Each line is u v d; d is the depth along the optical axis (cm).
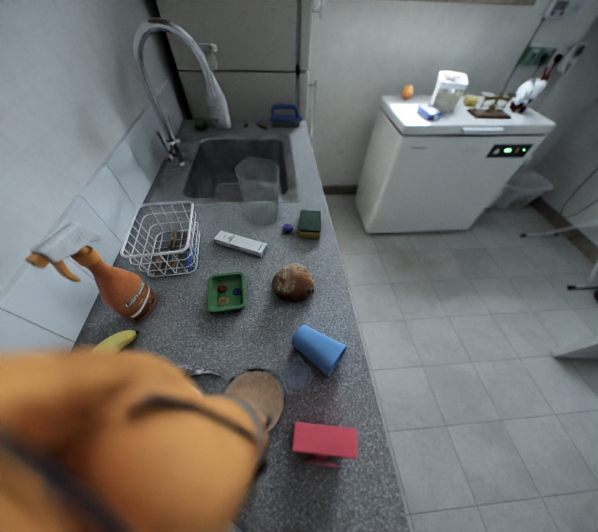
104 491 8.9
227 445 11.8
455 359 141.6
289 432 39.2
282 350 47.3
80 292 49.0
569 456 115.0
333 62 154.2
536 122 138.2
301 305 53.6
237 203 74.6
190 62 96.6
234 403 17.2
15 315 36.9
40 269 41.1
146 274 57.4
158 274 57.5
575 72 170.0
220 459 10.8
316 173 86.7
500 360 142.1
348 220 214.4
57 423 9.1
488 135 141.1
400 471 109.7
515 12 142.3
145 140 77.2
